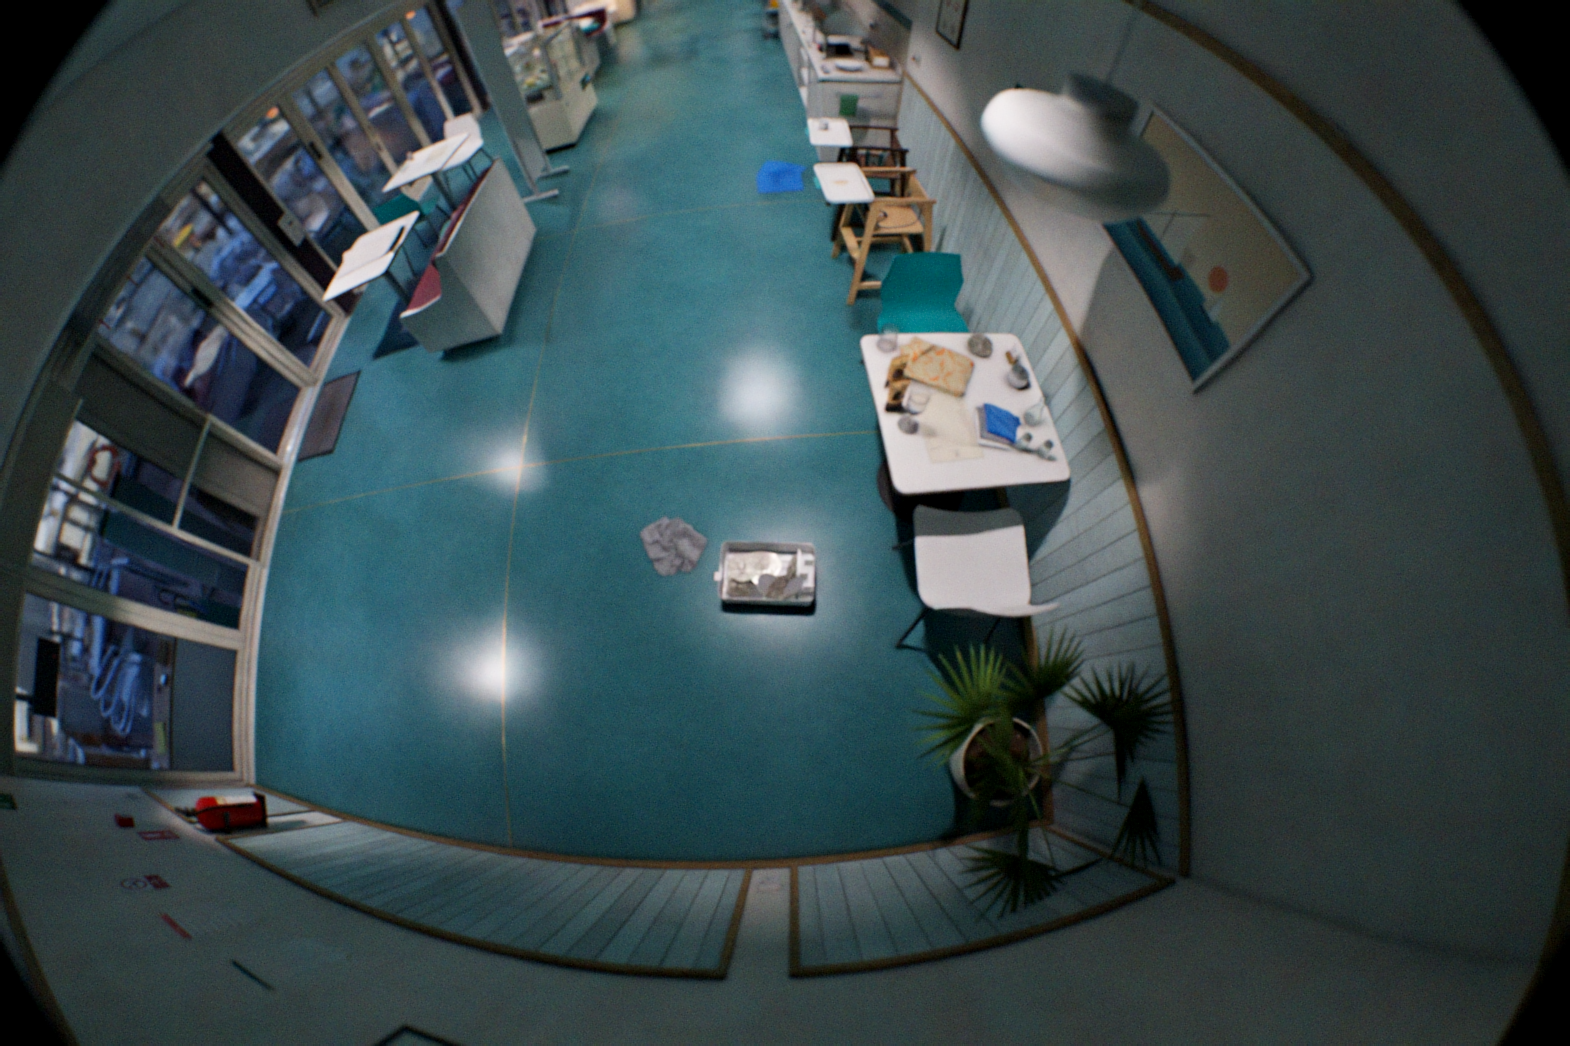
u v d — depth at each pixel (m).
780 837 1.922
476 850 1.788
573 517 2.387
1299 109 0.340
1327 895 0.454
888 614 2.211
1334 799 0.522
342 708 2.073
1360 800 0.452
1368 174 0.273
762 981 0.919
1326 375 0.557
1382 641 0.467
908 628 2.189
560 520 2.384
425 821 1.905
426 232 3.371
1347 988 0.231
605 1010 0.753
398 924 0.922
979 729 1.808
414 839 1.761
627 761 2.029
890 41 2.381
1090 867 1.241
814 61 2.543
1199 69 0.527
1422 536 0.376
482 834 1.901
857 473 2.425
